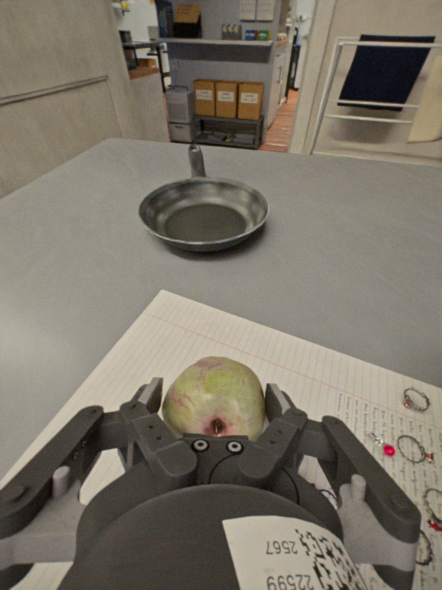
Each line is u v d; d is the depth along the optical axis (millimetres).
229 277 318
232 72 2638
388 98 964
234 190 428
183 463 80
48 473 81
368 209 442
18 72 838
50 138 1001
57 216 411
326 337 258
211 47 2536
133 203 444
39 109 936
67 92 1028
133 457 104
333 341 255
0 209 424
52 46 925
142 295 294
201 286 306
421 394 195
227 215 413
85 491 171
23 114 887
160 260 338
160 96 1842
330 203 455
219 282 311
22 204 437
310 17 5046
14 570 68
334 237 381
